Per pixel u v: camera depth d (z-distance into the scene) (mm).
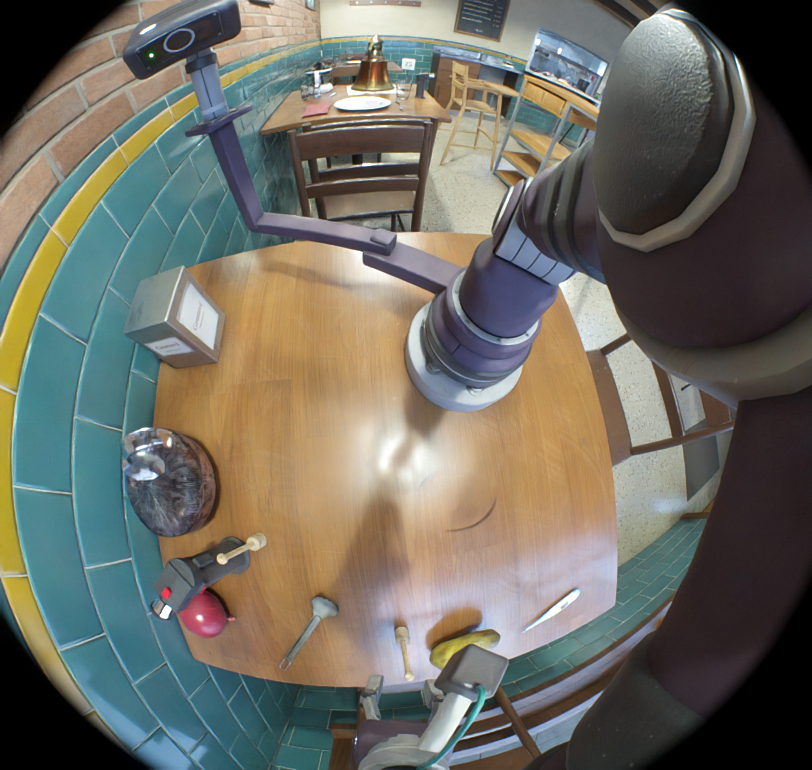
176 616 228
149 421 330
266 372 379
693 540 674
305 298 424
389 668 243
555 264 155
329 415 366
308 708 365
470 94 2019
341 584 291
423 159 609
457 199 1637
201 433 340
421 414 375
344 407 371
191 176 390
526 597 291
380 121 528
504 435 372
